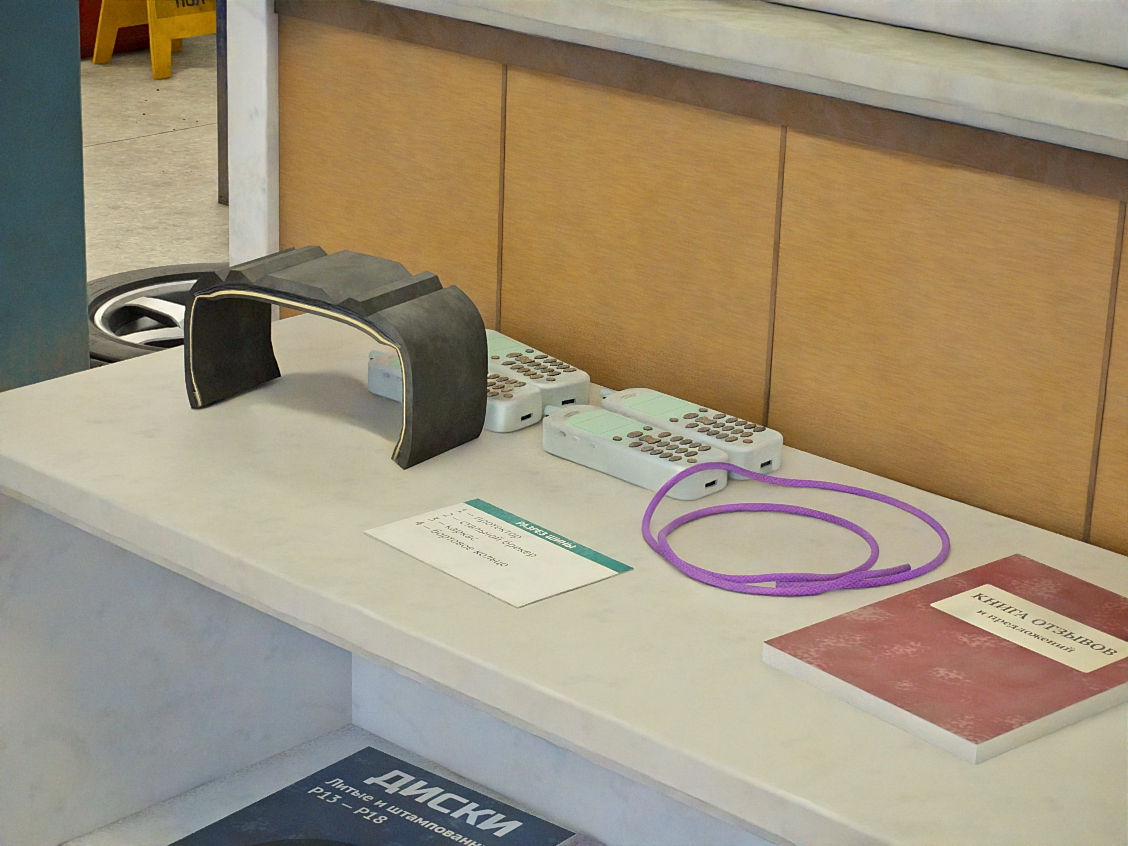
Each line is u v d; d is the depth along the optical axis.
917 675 1.293
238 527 1.483
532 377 1.691
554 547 1.468
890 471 1.603
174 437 1.626
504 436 1.649
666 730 1.249
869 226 1.570
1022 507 1.539
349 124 1.882
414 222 1.858
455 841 1.807
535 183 1.762
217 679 1.885
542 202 1.762
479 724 1.903
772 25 1.573
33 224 3.183
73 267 3.249
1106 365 1.473
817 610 1.396
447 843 1.804
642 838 1.808
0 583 1.707
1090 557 1.483
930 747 1.241
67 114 3.179
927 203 1.536
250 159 1.950
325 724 1.988
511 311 1.808
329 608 1.396
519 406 1.653
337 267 1.628
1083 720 1.275
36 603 1.735
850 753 1.232
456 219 1.826
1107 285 1.461
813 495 1.565
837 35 1.548
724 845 1.752
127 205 4.980
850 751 1.234
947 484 1.574
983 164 1.496
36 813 1.784
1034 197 1.482
